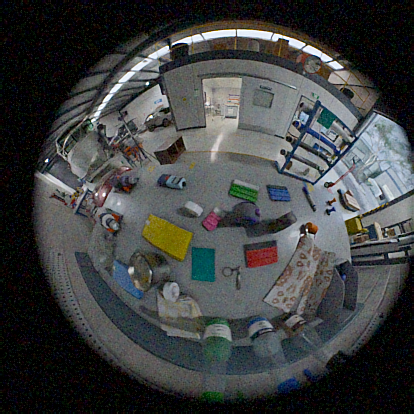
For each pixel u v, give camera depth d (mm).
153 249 221
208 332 84
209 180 340
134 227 246
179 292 171
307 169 1447
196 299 166
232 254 232
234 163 1710
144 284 116
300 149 2569
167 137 2723
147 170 390
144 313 104
